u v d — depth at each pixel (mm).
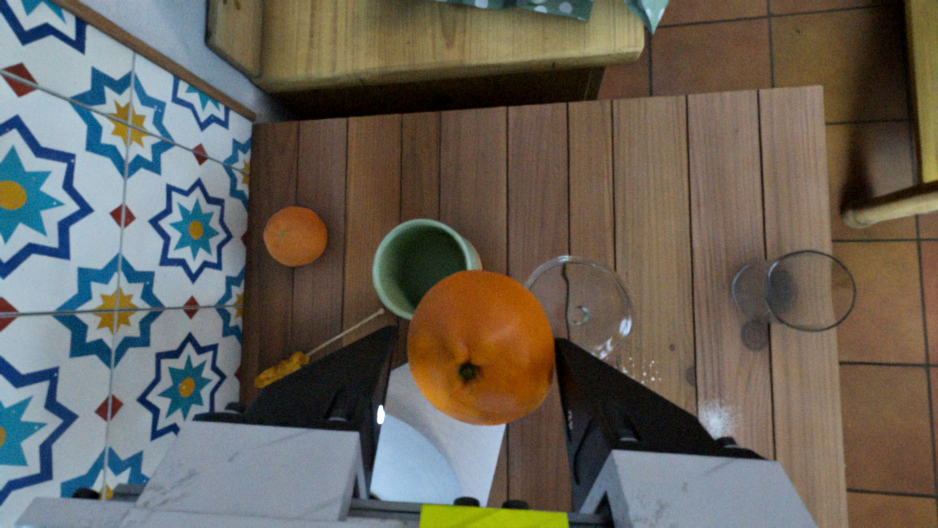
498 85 526
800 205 401
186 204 411
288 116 600
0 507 268
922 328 1138
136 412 359
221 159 457
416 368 156
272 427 105
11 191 274
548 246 438
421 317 156
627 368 416
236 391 478
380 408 143
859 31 1219
